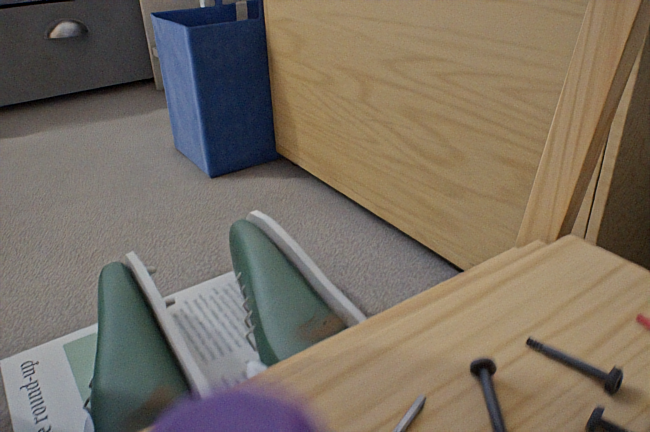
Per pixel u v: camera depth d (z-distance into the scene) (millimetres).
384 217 758
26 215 853
